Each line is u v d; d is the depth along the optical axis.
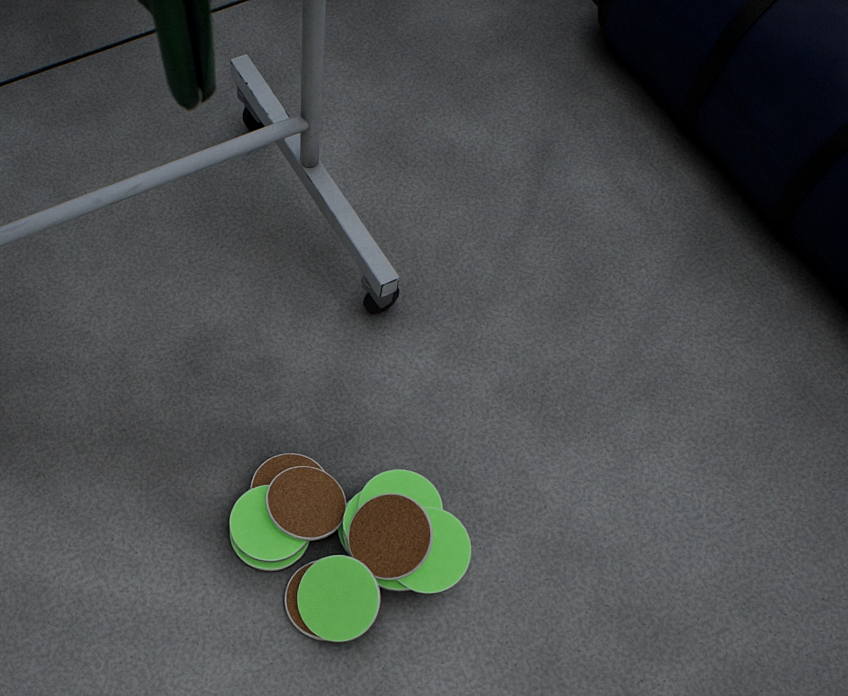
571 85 1.306
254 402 1.088
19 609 0.982
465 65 1.322
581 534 1.020
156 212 1.208
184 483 1.044
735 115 1.134
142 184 0.987
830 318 1.141
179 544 1.013
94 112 1.282
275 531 0.994
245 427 1.074
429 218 1.205
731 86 1.119
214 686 0.948
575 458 1.059
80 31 1.349
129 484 1.043
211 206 1.212
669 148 1.257
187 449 1.062
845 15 1.003
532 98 1.295
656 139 1.264
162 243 1.186
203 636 0.970
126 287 1.157
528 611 0.983
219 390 1.095
